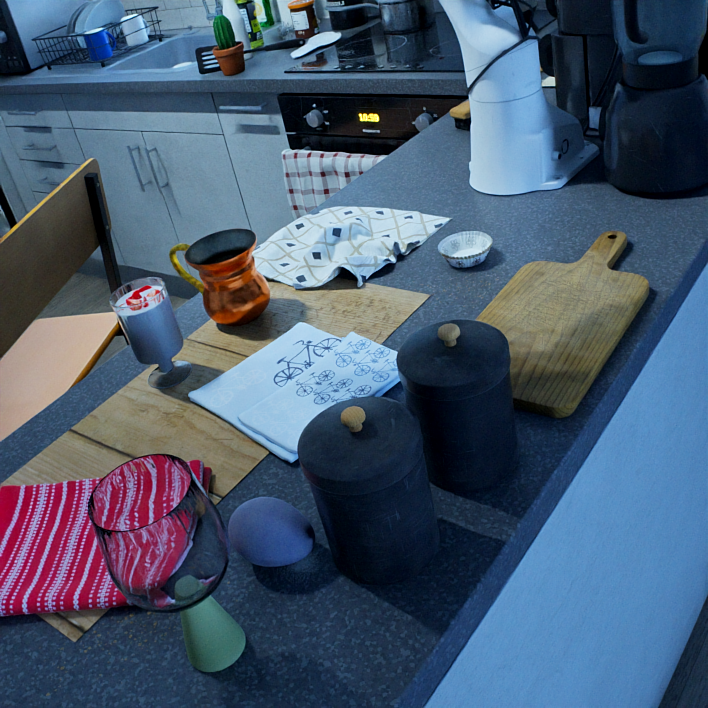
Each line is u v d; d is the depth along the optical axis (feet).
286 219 8.009
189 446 2.838
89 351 6.523
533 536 2.335
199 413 2.992
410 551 2.114
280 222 8.089
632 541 3.287
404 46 6.834
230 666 2.040
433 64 6.186
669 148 3.524
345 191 4.469
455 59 6.186
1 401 6.155
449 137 4.848
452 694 2.100
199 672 2.041
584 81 4.317
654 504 3.464
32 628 2.269
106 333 6.719
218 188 8.374
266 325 3.425
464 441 2.275
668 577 4.057
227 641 2.022
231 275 3.306
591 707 3.350
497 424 2.282
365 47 7.077
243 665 2.035
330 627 2.083
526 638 2.477
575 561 2.712
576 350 2.770
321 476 1.966
